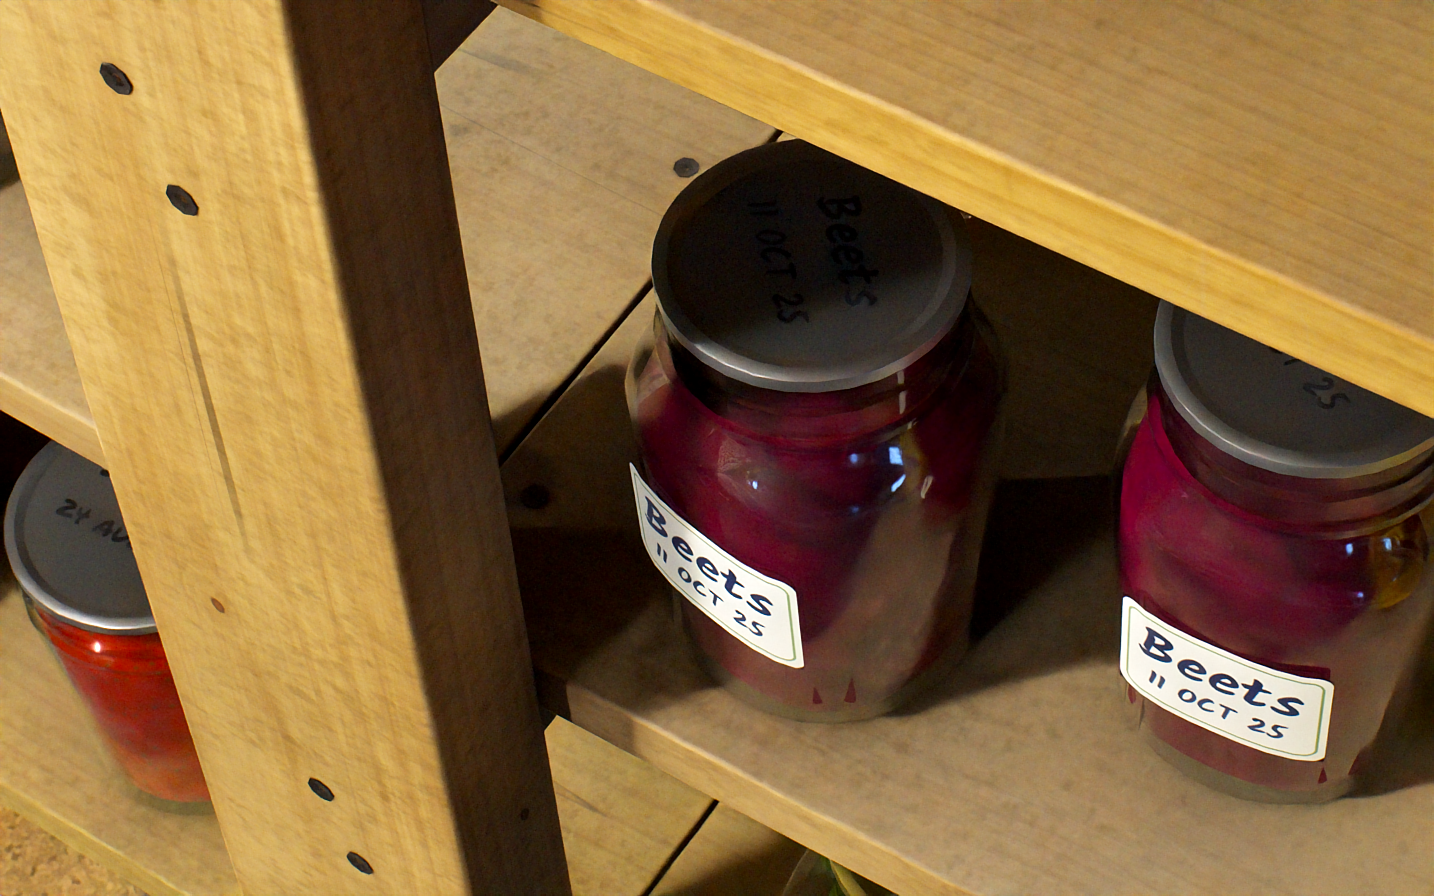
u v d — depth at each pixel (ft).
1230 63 1.982
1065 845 2.566
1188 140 1.943
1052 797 2.595
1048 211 1.948
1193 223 1.901
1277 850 2.555
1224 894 2.531
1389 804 2.578
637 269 2.972
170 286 2.324
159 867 3.549
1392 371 1.869
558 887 2.898
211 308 2.311
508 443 2.849
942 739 2.635
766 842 3.551
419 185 2.234
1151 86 1.972
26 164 2.328
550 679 2.695
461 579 2.508
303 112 2.079
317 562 2.480
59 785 3.622
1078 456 2.817
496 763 2.687
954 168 1.971
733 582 2.515
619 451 2.837
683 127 3.083
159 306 2.353
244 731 2.776
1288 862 2.547
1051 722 2.642
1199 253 1.897
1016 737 2.634
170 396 2.437
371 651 2.529
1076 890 2.539
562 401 2.875
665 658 2.696
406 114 2.185
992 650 2.690
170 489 2.543
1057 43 1.998
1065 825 2.578
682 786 3.601
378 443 2.318
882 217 2.452
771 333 2.383
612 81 3.125
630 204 3.023
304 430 2.351
